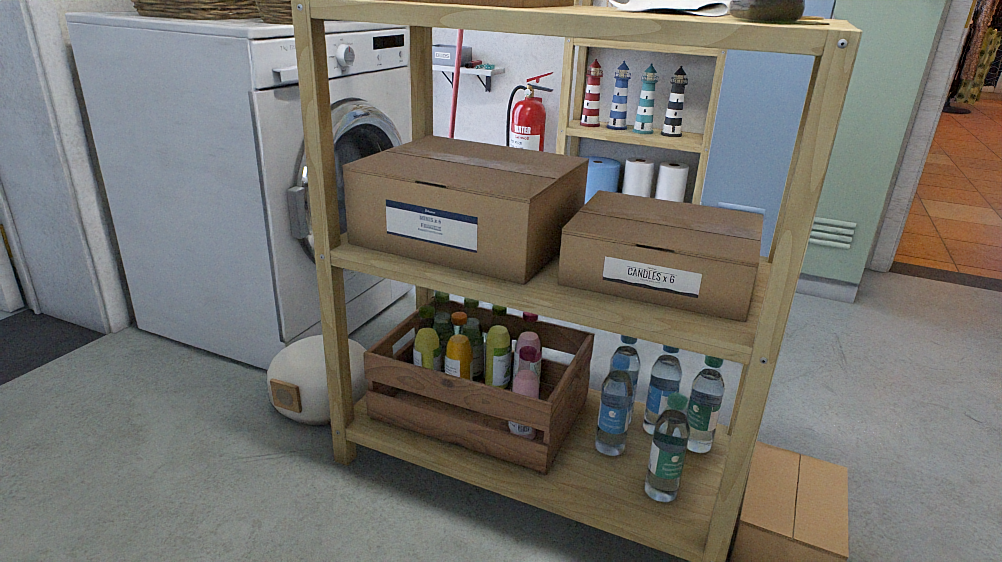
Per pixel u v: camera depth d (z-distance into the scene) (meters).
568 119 2.536
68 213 1.664
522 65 2.737
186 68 1.375
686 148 2.374
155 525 1.196
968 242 2.800
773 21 0.801
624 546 1.196
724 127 2.122
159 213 1.590
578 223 1.043
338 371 1.260
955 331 2.034
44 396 1.539
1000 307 2.209
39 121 1.570
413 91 1.348
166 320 1.746
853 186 2.031
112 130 1.546
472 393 1.200
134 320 1.881
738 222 1.080
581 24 0.826
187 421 1.475
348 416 1.323
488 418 1.349
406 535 1.199
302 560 1.138
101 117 1.544
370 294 1.893
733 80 2.057
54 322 1.858
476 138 2.956
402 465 1.371
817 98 0.747
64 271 1.772
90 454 1.363
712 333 0.928
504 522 1.237
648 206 1.140
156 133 1.488
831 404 1.641
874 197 2.019
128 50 1.425
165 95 1.431
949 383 1.755
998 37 5.667
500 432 1.211
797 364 1.813
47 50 1.498
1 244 1.825
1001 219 3.120
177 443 1.405
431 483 1.325
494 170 1.130
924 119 2.213
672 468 1.125
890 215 2.367
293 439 1.433
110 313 1.787
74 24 1.463
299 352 1.477
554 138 2.802
